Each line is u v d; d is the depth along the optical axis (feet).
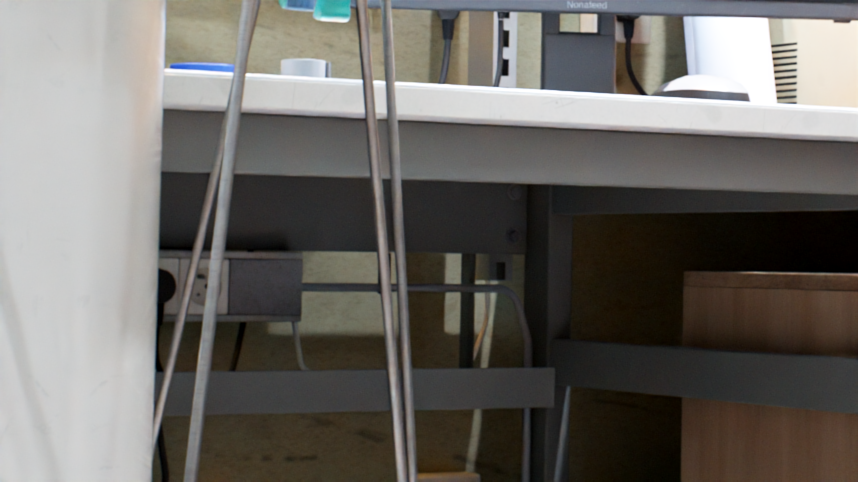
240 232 8.530
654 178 6.652
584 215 9.842
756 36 9.030
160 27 4.209
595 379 8.712
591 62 8.373
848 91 9.023
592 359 8.737
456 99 6.152
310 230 8.672
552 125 6.405
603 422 9.828
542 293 9.023
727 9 8.195
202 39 9.017
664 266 10.030
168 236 8.388
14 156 4.000
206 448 8.923
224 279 8.354
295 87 5.919
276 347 9.095
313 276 9.193
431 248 8.924
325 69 6.136
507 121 6.250
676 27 10.137
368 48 4.416
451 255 9.510
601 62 8.377
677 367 8.280
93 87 4.027
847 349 7.726
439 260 9.481
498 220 9.079
